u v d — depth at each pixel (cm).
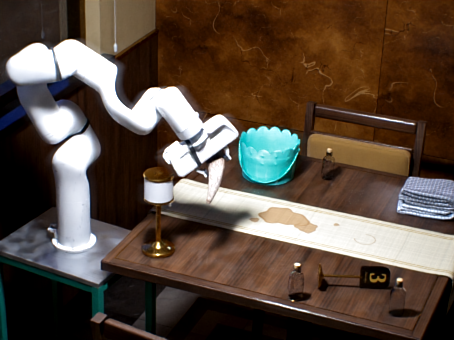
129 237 319.3
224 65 428.1
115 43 388.2
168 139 451.5
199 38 427.5
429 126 406.0
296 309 288.9
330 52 409.1
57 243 323.1
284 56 416.9
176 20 428.2
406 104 405.9
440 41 391.5
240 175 357.8
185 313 420.6
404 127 371.3
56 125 307.5
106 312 419.5
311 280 301.5
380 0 393.9
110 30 397.5
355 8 398.6
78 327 409.9
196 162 301.7
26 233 329.7
